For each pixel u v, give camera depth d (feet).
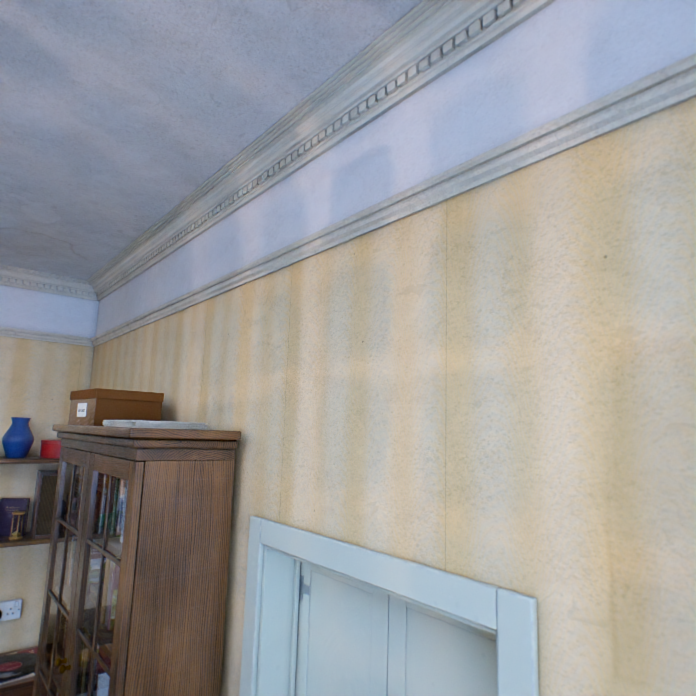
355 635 3.857
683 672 1.970
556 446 2.470
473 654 3.065
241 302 5.229
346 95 3.923
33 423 9.036
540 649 2.410
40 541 8.235
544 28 2.811
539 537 2.481
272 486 4.364
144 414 5.938
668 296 2.170
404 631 3.483
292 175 4.742
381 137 3.796
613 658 2.165
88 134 4.715
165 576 4.252
